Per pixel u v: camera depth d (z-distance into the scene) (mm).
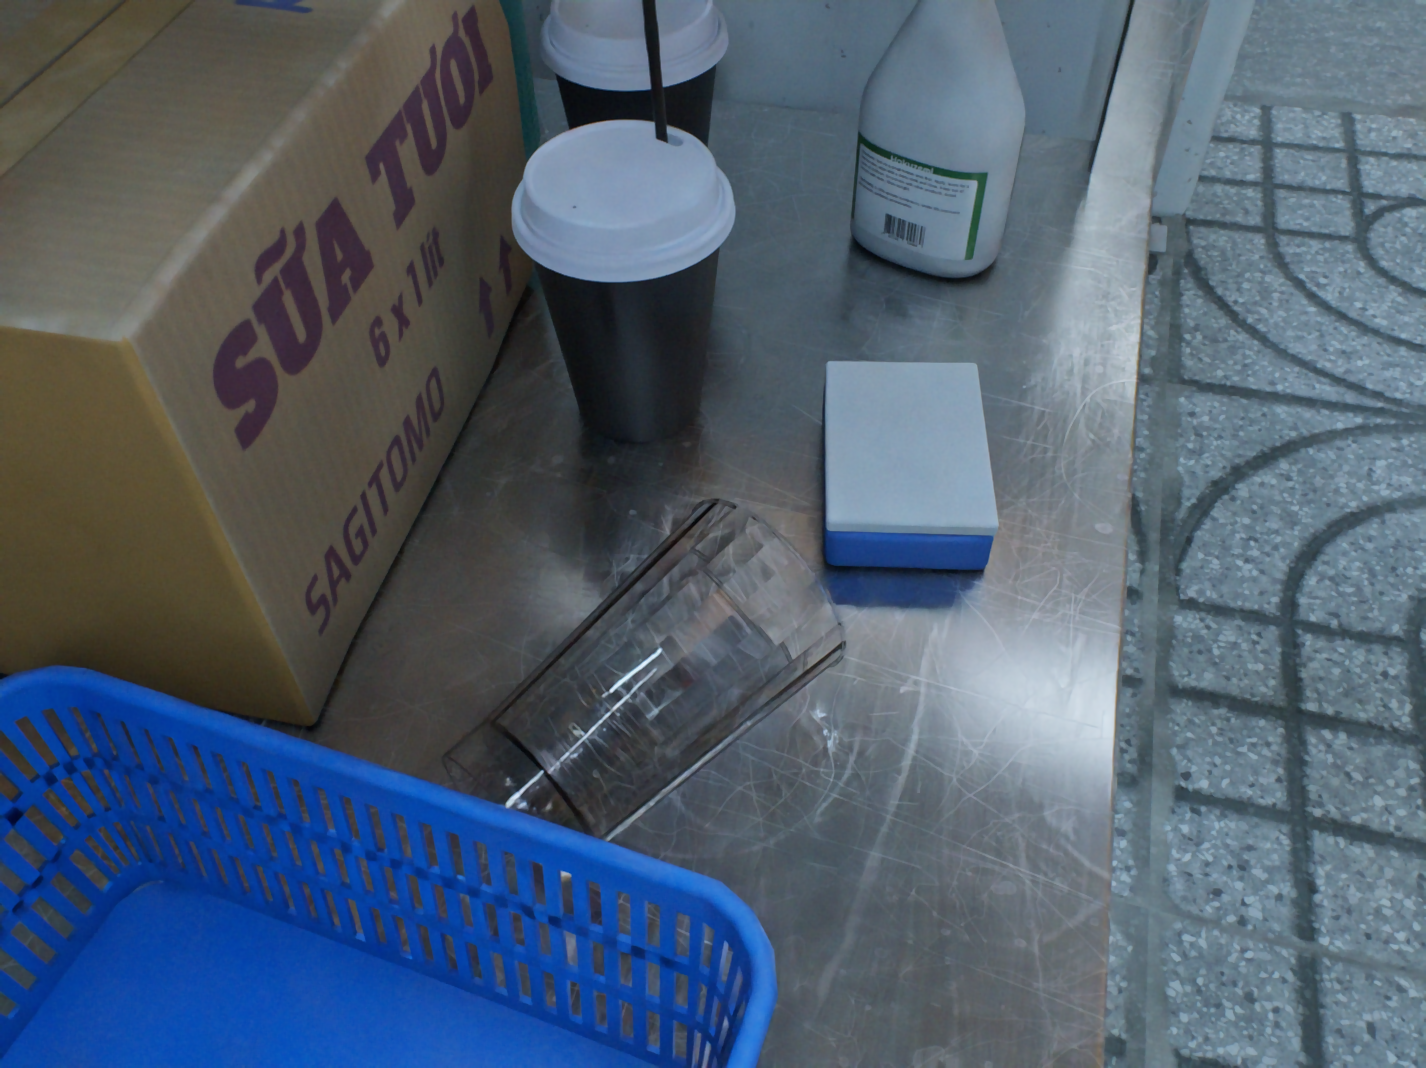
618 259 474
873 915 408
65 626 441
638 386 532
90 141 387
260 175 378
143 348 330
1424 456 808
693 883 310
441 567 515
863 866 419
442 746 456
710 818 433
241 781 360
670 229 473
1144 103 666
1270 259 954
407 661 483
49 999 395
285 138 390
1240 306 917
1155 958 589
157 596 412
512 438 568
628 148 506
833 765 446
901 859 421
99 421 349
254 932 407
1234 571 747
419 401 512
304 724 459
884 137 603
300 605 437
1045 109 848
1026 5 802
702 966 332
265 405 396
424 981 394
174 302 343
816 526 525
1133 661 704
